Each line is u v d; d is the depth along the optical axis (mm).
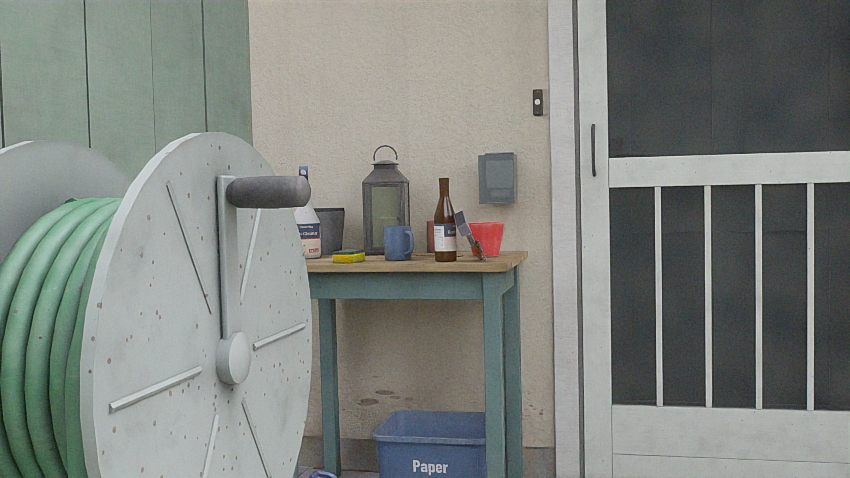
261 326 801
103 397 562
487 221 2740
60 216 706
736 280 2556
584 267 2648
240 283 760
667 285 2604
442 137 2759
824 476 2516
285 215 859
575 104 2655
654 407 2622
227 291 718
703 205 2671
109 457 567
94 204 721
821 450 2514
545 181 2690
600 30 2597
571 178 2648
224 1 1189
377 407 2863
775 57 2497
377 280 2371
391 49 2783
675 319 2723
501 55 2700
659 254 2595
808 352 2510
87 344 552
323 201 2867
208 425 699
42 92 821
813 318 2501
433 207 2779
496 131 2717
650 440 2630
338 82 2832
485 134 2726
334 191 2856
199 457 684
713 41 2637
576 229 2657
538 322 2720
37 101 814
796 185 2503
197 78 1117
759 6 2612
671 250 2596
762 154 2508
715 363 2585
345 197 2848
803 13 2470
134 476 595
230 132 1204
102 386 561
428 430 2711
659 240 2593
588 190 2632
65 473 648
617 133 2614
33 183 731
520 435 2659
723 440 2579
